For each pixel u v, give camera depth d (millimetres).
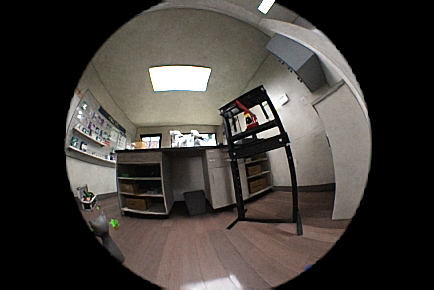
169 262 162
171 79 1336
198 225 670
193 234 513
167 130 2999
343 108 142
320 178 561
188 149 1046
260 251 243
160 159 925
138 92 1329
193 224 688
